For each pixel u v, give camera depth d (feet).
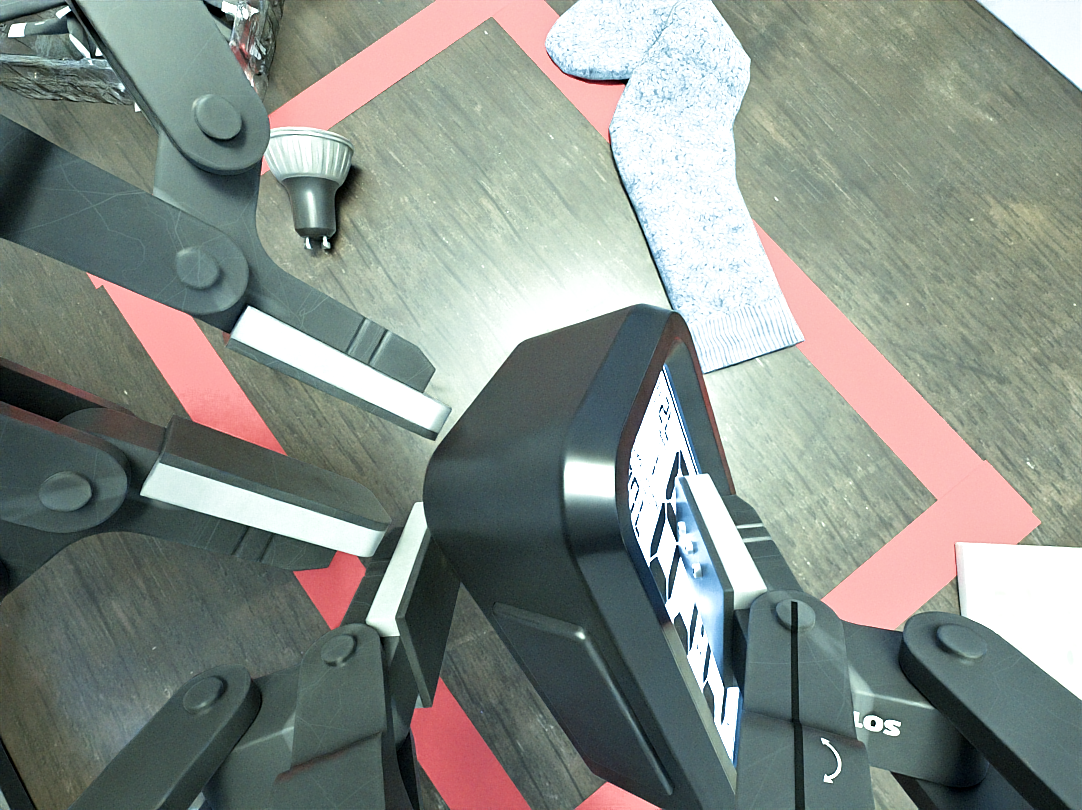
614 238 0.985
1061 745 0.183
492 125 1.036
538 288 0.975
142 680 0.891
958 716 0.205
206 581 0.914
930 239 0.956
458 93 1.051
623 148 0.981
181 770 0.220
